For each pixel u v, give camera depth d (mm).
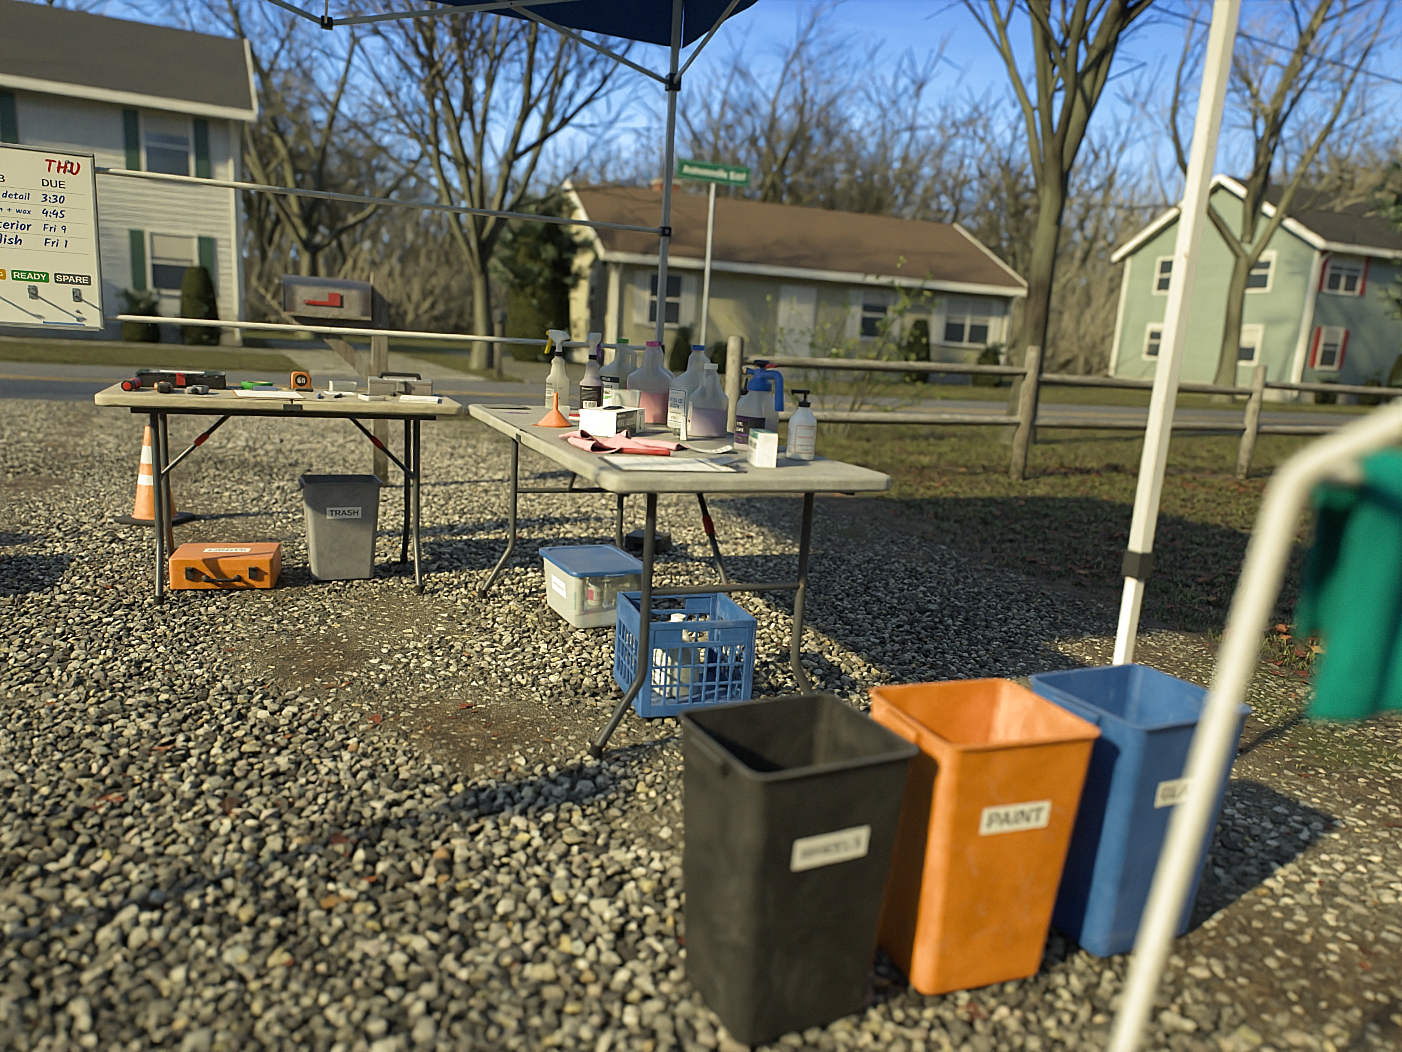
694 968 1601
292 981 1594
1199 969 1761
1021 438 8596
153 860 1906
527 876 1923
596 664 3144
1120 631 2119
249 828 2031
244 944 1674
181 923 1717
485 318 21396
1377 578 783
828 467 2550
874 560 4962
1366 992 1731
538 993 1607
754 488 2309
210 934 1690
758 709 1646
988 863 1596
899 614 3972
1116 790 1690
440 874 1926
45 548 4181
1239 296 28321
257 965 1617
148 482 4712
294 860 1931
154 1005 1506
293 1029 1502
